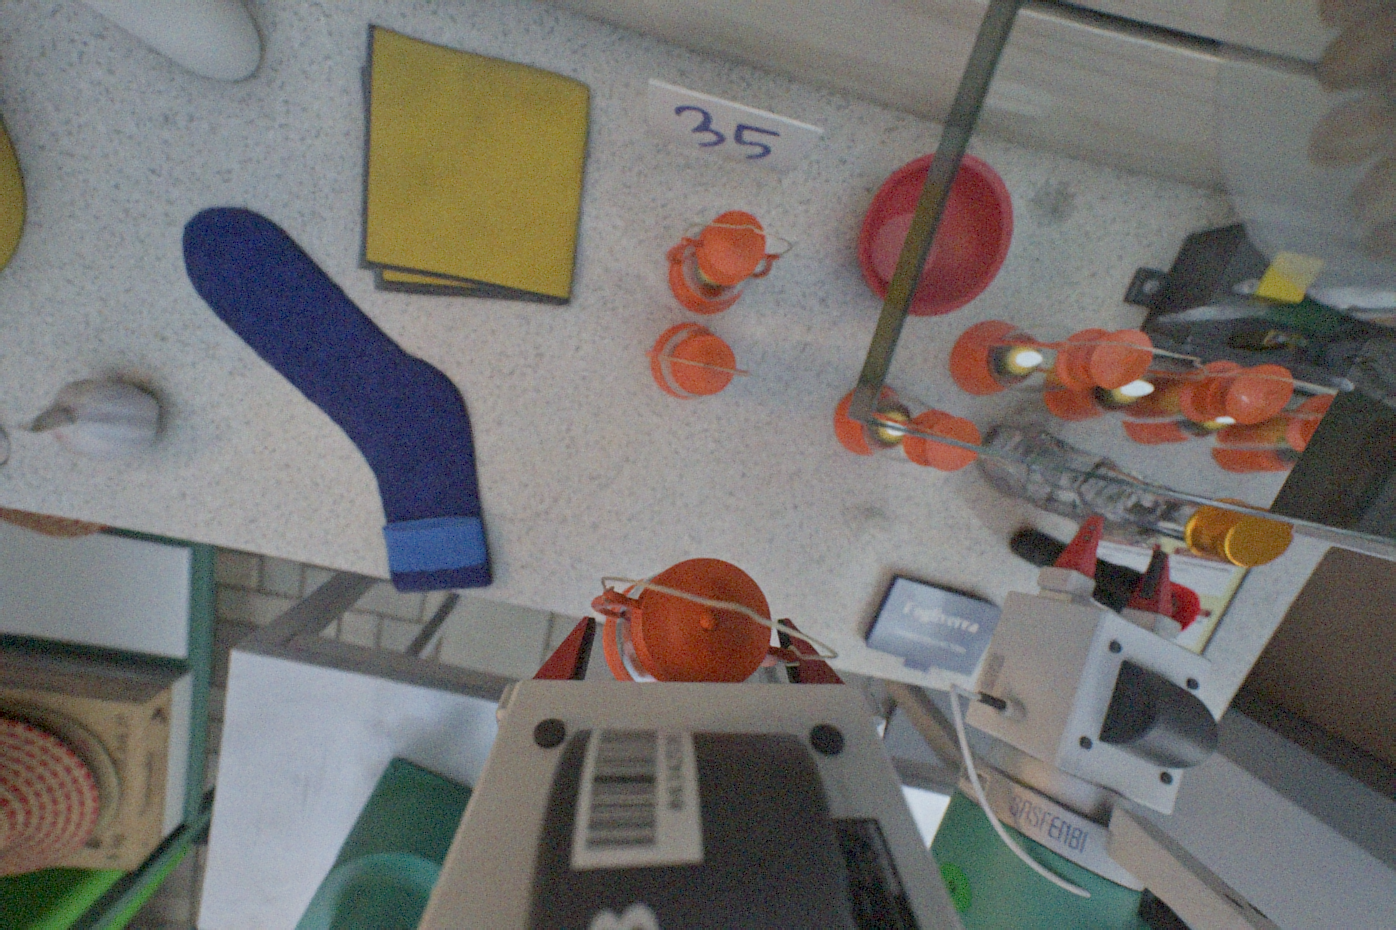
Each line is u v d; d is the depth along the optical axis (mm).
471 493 422
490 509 433
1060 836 254
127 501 424
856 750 97
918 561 455
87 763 1074
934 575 459
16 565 1091
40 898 1215
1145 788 269
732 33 326
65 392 364
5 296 385
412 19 347
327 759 474
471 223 369
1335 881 624
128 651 1158
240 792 480
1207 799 737
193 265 375
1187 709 253
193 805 1267
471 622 1428
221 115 358
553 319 396
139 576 1104
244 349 396
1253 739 600
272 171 367
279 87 355
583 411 415
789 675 152
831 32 305
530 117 352
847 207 381
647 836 65
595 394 411
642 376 409
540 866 64
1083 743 258
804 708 107
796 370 410
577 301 393
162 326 391
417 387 400
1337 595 642
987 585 462
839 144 371
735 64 357
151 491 422
